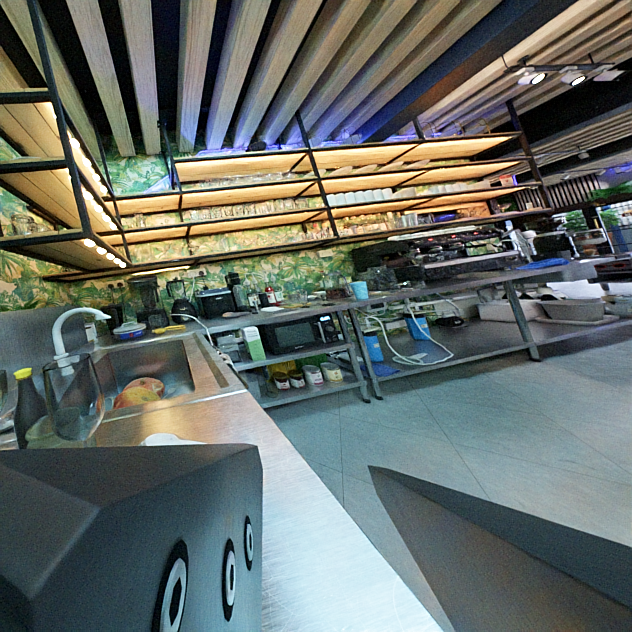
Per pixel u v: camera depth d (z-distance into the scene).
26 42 0.920
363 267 1.750
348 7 0.971
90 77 1.297
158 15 1.060
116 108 1.298
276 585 0.135
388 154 1.815
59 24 1.037
